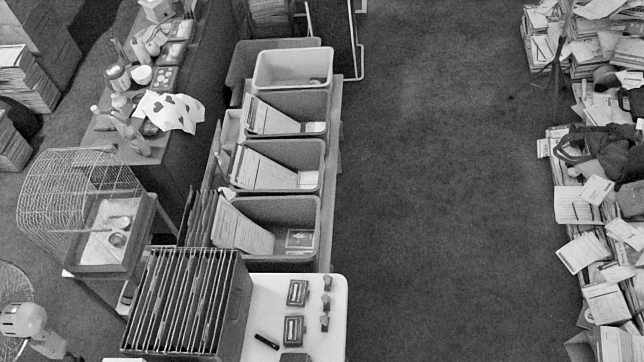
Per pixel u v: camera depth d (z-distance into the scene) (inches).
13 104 143.87
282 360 69.95
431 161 125.60
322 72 114.34
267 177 96.02
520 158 122.56
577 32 129.64
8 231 130.81
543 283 104.06
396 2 163.89
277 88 104.41
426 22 156.20
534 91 134.23
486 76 139.69
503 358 96.70
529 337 98.28
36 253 125.60
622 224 98.35
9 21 143.40
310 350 72.94
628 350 86.34
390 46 152.08
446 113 133.93
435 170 123.88
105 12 183.20
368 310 105.74
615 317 92.10
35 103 152.75
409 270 109.67
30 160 144.69
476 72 141.08
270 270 86.88
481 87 137.59
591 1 130.12
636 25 124.69
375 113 137.31
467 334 100.19
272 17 144.62
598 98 121.75
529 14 145.59
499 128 128.68
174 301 69.46
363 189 123.50
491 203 116.48
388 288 107.94
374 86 143.28
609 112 119.51
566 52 131.60
